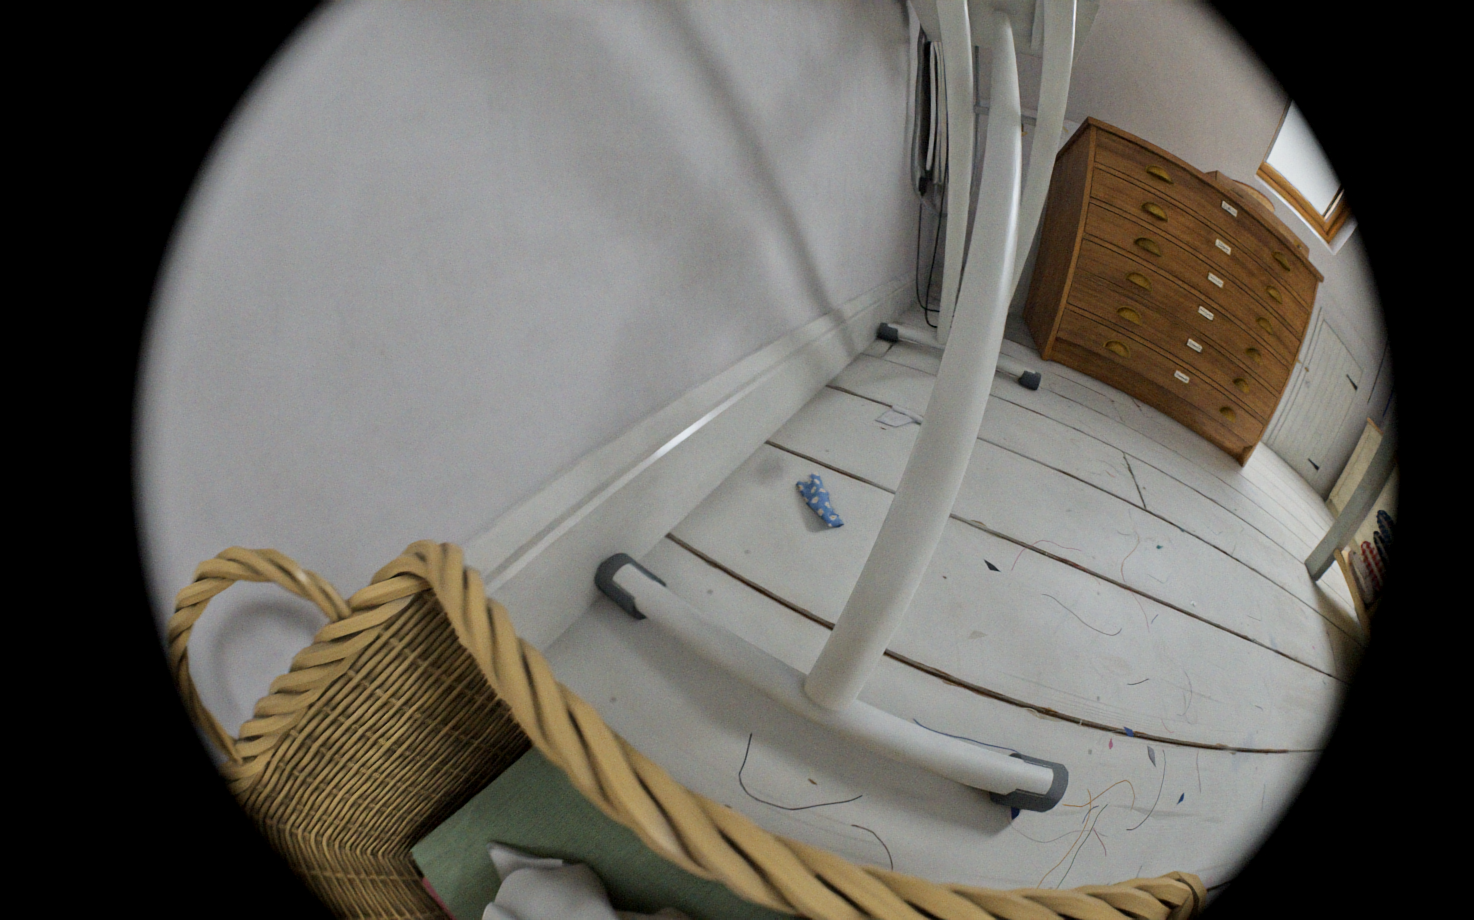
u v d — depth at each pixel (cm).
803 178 35.4
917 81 49.3
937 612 28.6
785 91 25.4
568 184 15.4
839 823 15.0
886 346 80.2
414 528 14.2
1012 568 31.5
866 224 57.9
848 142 40.4
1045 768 12.9
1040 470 44.8
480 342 15.3
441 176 9.0
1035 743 17.1
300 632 6.2
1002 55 18.9
